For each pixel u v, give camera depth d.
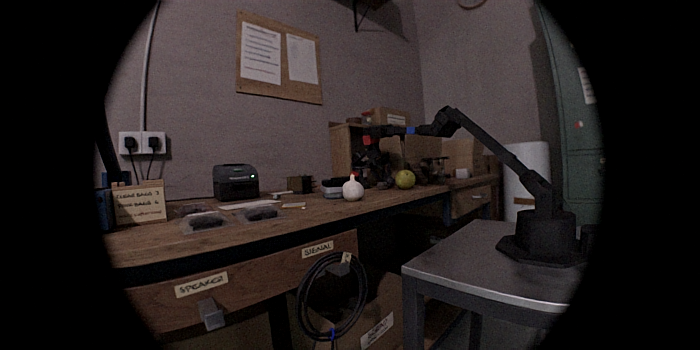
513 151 1.431
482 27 1.797
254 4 1.128
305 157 1.330
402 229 1.828
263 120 1.165
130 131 0.776
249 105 1.117
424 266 0.445
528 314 0.287
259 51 1.142
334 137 1.408
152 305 0.267
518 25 1.578
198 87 0.956
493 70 1.775
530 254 0.417
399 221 1.825
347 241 0.520
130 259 0.240
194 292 0.309
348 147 1.314
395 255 1.889
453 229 1.579
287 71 1.253
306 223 0.422
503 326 1.108
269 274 0.392
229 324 0.667
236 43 1.060
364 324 0.705
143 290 0.262
